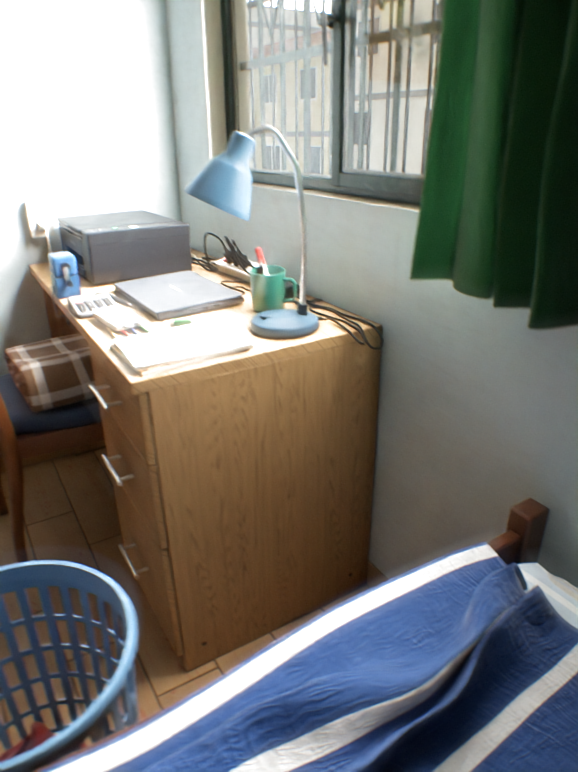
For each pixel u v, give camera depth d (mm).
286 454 1209
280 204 1480
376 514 1426
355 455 1326
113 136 1865
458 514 1163
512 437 994
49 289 1555
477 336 1011
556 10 616
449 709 640
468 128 827
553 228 634
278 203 1487
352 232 1248
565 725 624
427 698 628
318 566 1400
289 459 1219
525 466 983
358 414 1282
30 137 1736
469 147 797
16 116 1694
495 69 681
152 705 1209
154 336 1125
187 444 1066
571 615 775
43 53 1670
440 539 1231
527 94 661
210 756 593
